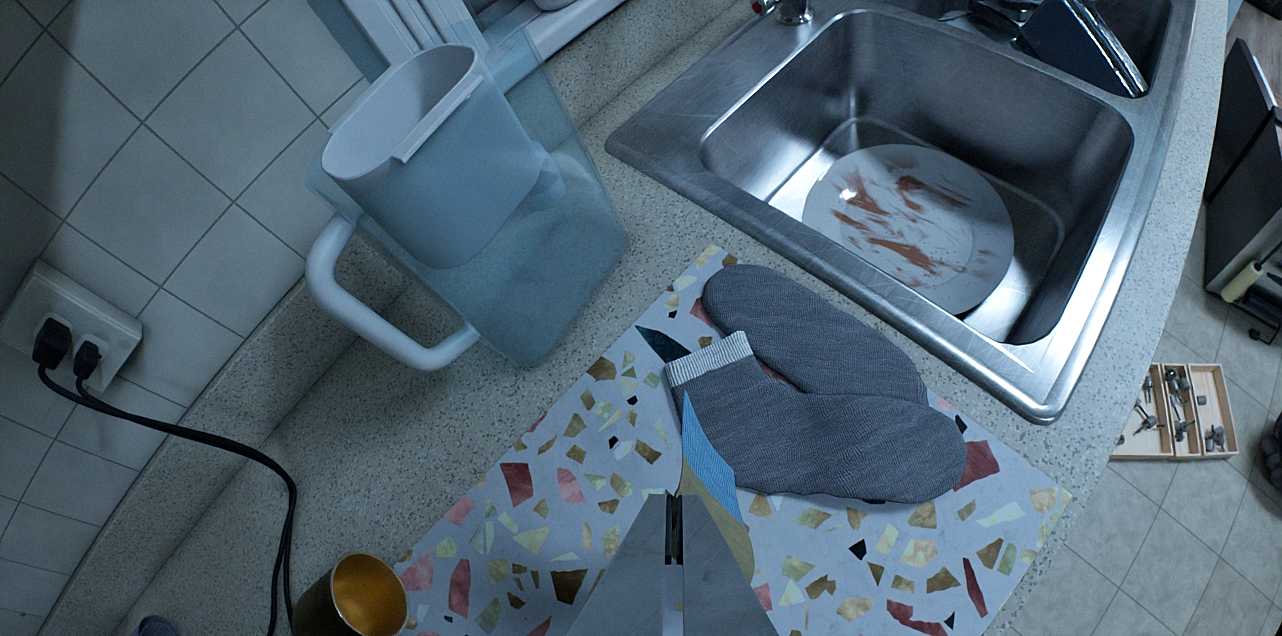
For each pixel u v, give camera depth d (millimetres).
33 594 343
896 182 635
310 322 490
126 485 409
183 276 378
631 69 606
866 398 340
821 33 578
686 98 574
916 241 586
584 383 433
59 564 365
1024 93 484
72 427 341
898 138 677
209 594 433
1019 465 298
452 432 448
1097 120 427
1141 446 911
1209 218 1050
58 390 252
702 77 585
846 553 311
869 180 646
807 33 577
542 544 374
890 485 308
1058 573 867
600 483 386
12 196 234
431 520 411
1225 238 927
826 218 632
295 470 481
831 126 703
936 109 605
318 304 301
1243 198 860
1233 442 787
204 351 425
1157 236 331
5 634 316
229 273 411
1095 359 311
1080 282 340
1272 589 601
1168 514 815
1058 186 523
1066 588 844
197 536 478
